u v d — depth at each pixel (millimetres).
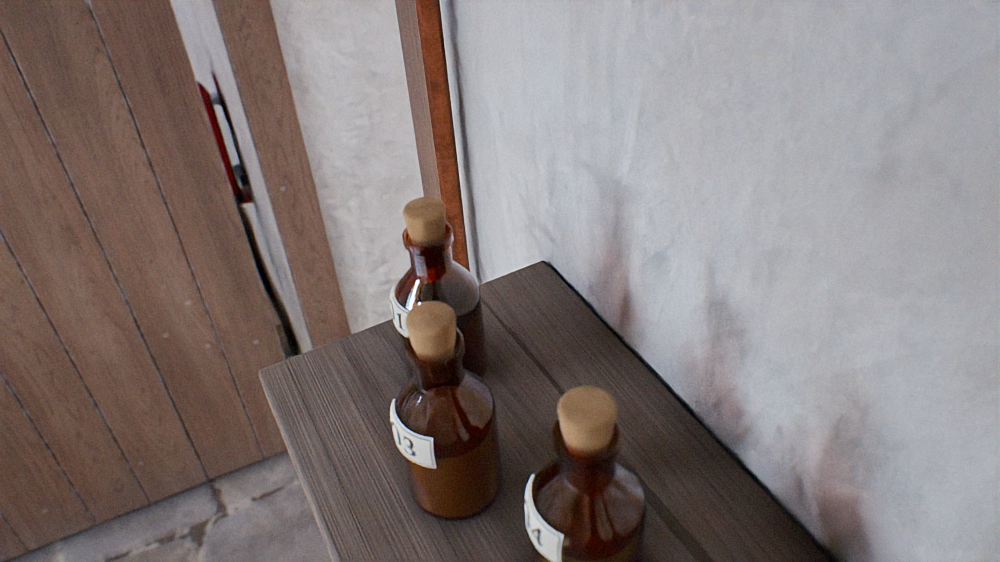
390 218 2237
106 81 1668
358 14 1882
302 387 483
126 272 1920
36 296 1866
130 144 1759
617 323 494
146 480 2295
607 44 400
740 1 307
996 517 281
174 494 2388
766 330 363
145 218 1866
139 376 2095
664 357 456
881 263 289
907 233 274
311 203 2028
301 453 445
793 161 311
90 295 1914
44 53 1593
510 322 510
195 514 2328
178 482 2349
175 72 1715
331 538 403
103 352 2013
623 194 435
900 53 252
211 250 1980
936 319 275
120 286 1937
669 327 440
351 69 1949
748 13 306
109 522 2333
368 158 2104
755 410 392
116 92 1688
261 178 2039
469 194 658
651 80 377
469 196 660
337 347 507
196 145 1820
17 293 1838
